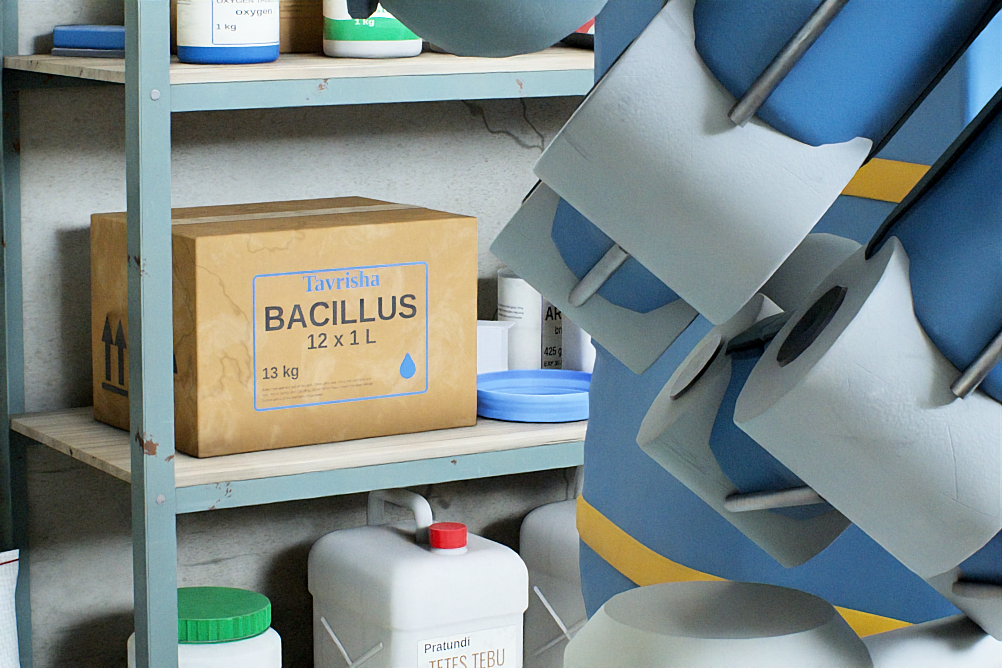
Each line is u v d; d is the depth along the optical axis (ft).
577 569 10.923
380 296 9.933
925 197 0.984
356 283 9.867
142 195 9.101
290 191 10.974
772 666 1.025
